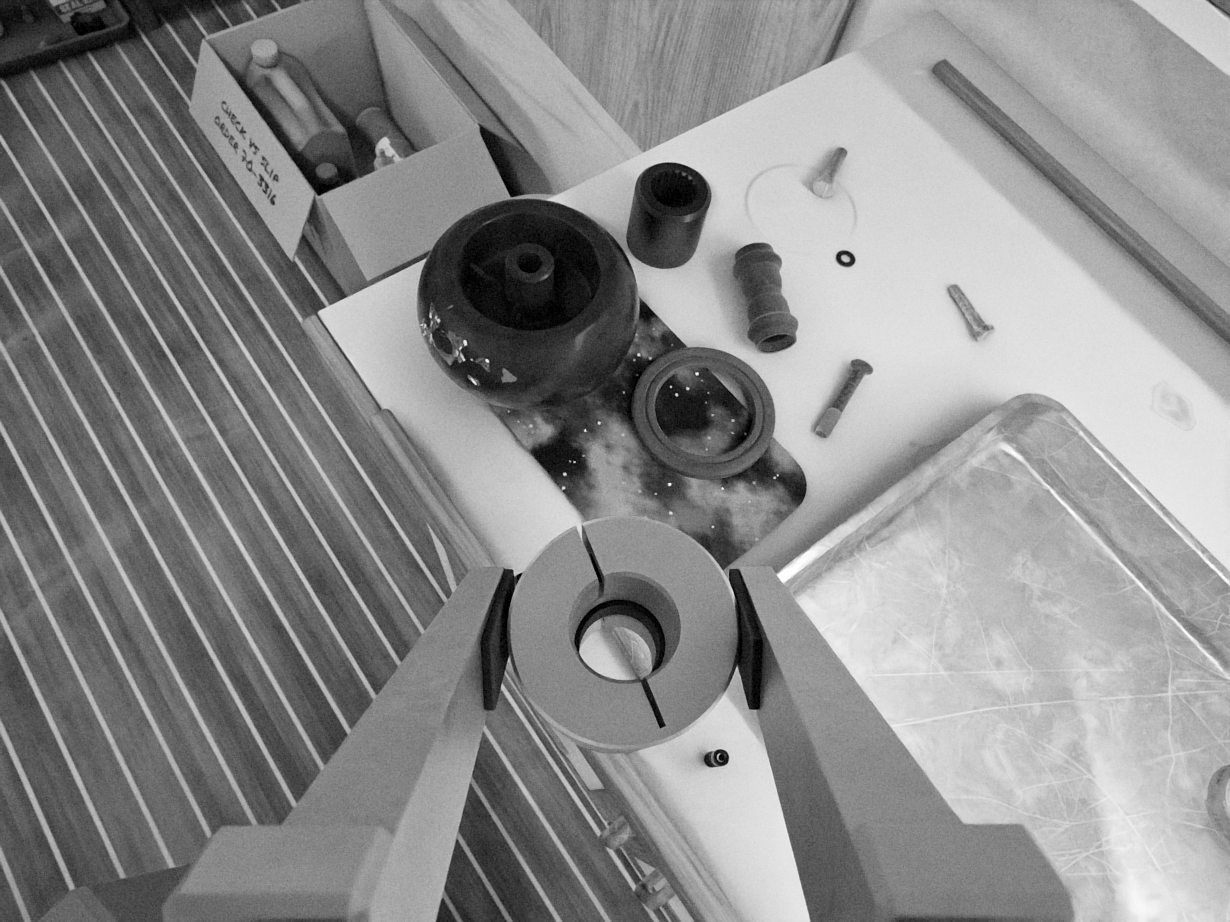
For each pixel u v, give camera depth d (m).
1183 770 0.449
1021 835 0.085
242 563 1.322
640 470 0.484
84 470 1.356
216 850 0.083
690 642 0.157
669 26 0.977
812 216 0.581
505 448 0.484
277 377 1.461
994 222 0.597
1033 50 0.636
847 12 0.762
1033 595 0.481
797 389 0.522
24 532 1.306
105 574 1.292
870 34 0.765
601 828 1.220
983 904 0.077
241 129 1.341
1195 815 0.440
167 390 1.429
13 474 1.341
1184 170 0.592
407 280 0.524
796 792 0.118
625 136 1.221
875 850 0.083
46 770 1.175
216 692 1.240
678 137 0.598
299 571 1.327
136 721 1.212
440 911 1.155
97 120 1.646
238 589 1.305
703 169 0.588
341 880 0.079
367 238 1.291
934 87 0.648
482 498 0.470
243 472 1.384
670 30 0.979
